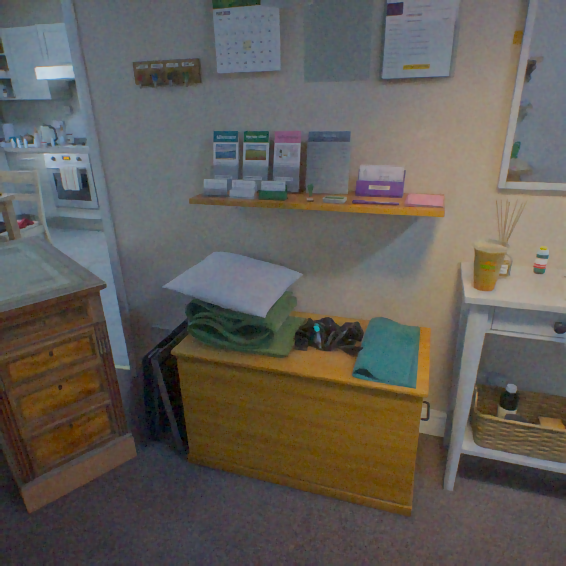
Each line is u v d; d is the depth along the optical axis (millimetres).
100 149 1893
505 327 1335
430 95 1426
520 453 1516
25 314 1397
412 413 1374
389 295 1735
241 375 1533
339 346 1563
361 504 1579
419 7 1335
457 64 1370
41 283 1525
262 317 1504
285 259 1818
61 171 4716
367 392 1396
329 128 1563
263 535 1482
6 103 5400
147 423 1829
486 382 1711
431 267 1640
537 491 1619
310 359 1501
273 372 1484
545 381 1671
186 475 1727
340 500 1604
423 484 1661
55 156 4749
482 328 1345
